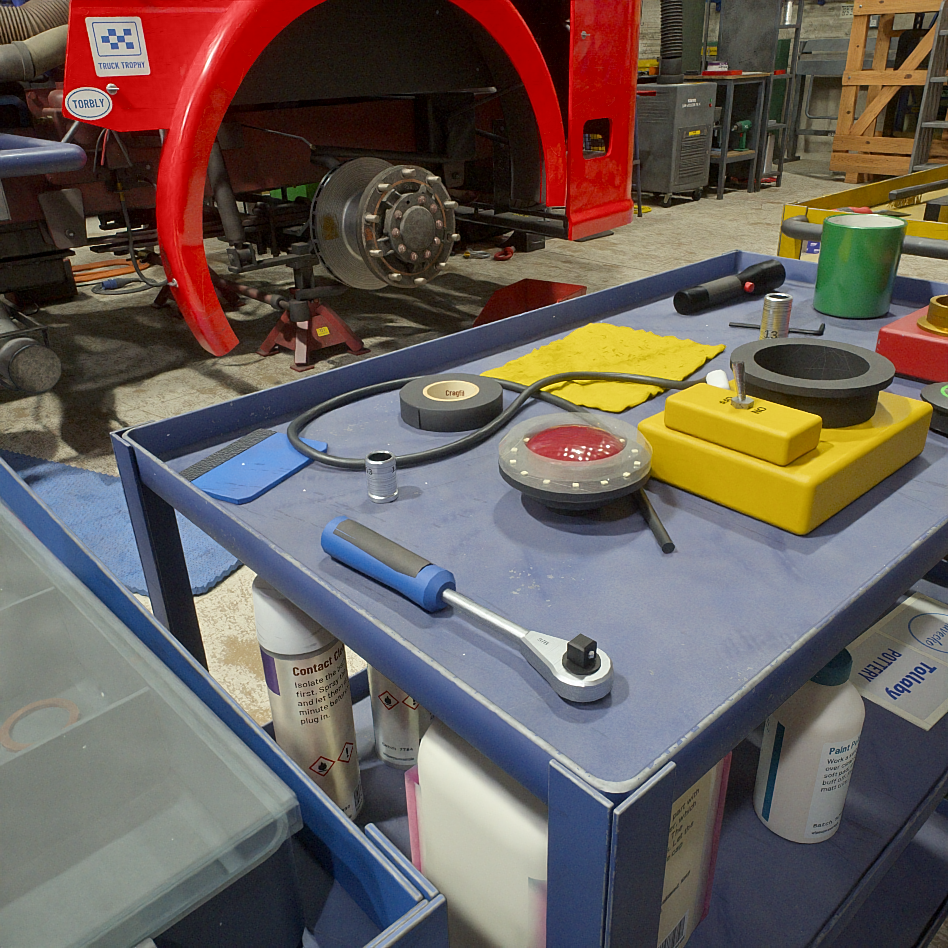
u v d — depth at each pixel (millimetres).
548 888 346
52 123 2557
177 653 328
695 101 5970
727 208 6123
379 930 257
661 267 4578
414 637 434
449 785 474
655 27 9207
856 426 555
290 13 2241
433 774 483
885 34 6866
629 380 737
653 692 392
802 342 616
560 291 3644
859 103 7906
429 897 227
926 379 720
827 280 897
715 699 386
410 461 607
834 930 603
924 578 1022
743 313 929
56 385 3191
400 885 232
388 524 538
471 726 359
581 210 3255
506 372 775
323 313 3346
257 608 620
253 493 572
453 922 526
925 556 457
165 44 2142
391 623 445
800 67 7859
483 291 4238
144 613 349
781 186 6958
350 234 2783
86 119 2114
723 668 405
